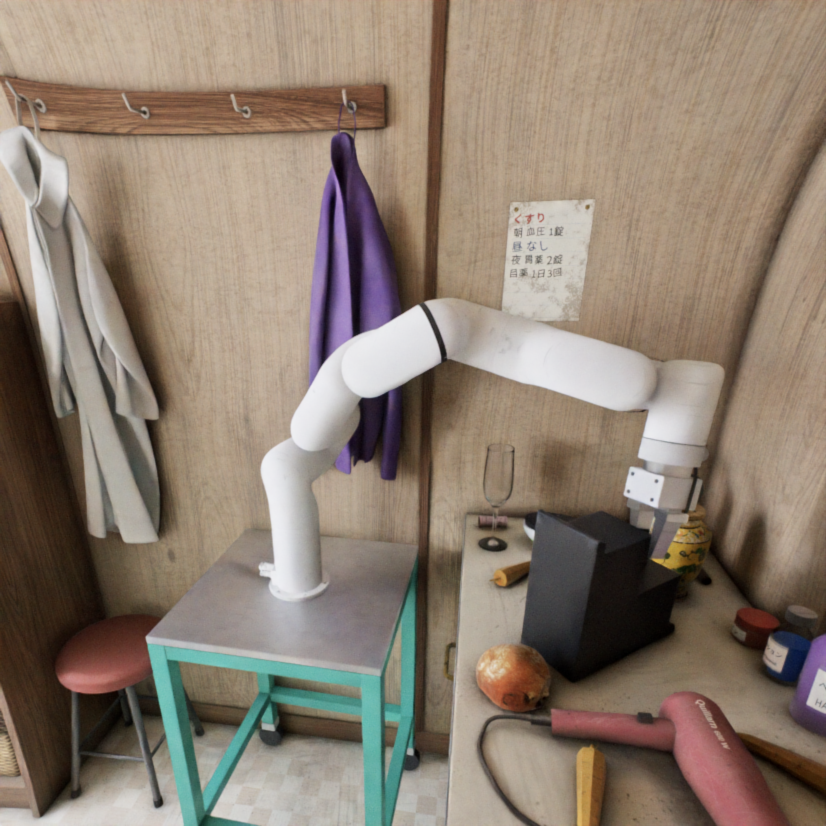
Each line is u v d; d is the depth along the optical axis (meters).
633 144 0.998
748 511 1.025
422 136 1.046
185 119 1.095
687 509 0.755
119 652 1.442
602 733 0.696
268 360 1.270
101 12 1.077
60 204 1.139
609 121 0.992
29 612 1.401
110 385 1.323
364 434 1.227
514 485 1.284
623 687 0.809
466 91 1.009
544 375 0.747
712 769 0.618
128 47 1.085
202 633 1.048
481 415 1.233
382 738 1.028
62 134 1.163
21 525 1.357
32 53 1.124
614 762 0.695
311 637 1.031
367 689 0.976
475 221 1.085
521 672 0.761
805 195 0.975
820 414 0.851
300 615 1.092
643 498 0.767
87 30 1.091
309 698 1.576
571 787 0.664
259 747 1.683
